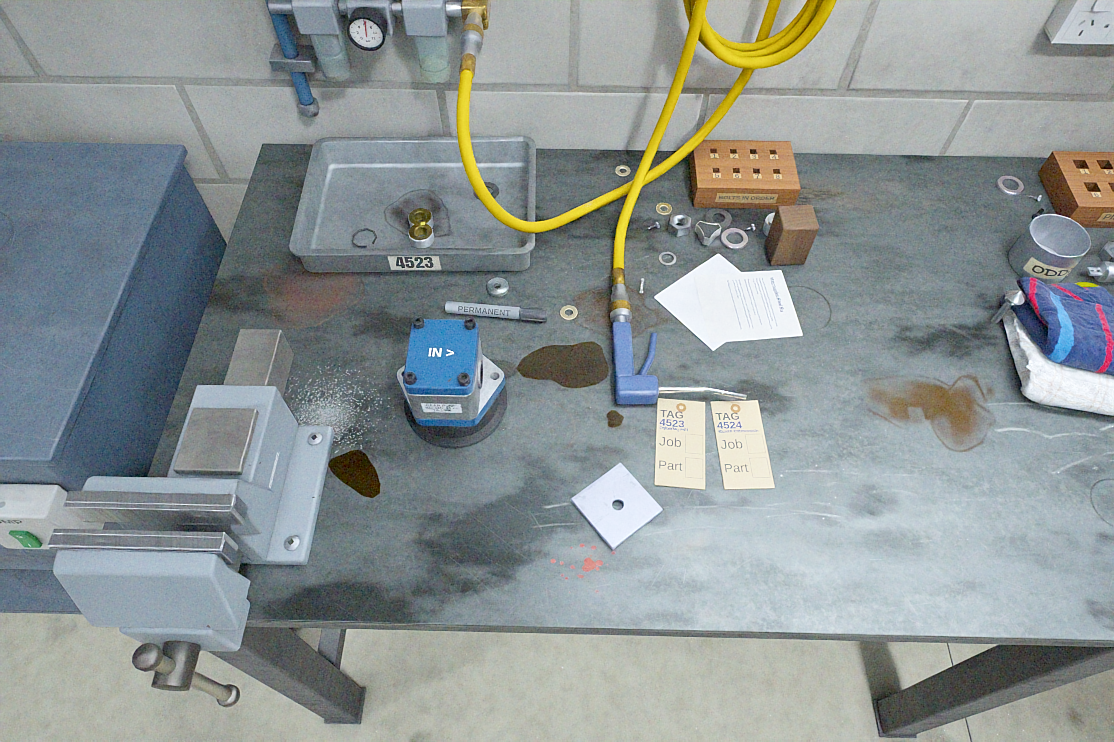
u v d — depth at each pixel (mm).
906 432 937
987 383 976
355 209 1134
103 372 976
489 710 1594
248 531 749
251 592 827
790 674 1634
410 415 938
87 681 1622
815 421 945
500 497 888
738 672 1636
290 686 1243
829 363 992
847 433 936
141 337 1062
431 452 920
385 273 1071
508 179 1169
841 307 1041
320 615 814
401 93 1149
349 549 854
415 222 1096
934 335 1016
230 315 1030
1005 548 857
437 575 838
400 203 1141
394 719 1584
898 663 1647
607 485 889
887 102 1142
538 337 1012
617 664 1644
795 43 946
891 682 1626
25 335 962
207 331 1016
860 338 1013
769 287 1058
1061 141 1197
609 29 1052
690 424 939
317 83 1139
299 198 1150
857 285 1062
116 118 1201
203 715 1587
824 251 1096
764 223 1109
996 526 871
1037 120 1164
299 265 1078
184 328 1180
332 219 1123
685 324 1022
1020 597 827
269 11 1005
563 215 1096
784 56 960
